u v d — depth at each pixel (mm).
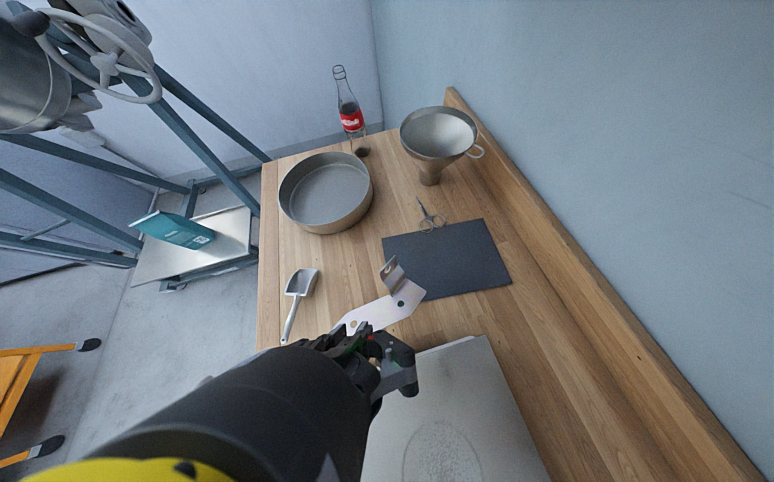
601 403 239
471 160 420
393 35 731
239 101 1116
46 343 1054
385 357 130
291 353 74
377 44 1001
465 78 394
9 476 820
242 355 955
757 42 117
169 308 1087
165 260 927
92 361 996
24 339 1073
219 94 1063
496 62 308
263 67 1016
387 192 407
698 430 180
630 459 217
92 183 1157
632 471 213
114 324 1071
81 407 910
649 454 217
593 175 222
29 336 1078
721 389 172
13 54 470
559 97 233
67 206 789
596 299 238
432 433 198
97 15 464
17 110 509
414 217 375
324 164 433
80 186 1106
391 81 943
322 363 74
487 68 330
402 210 384
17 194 699
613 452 220
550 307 289
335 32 976
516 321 285
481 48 330
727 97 131
